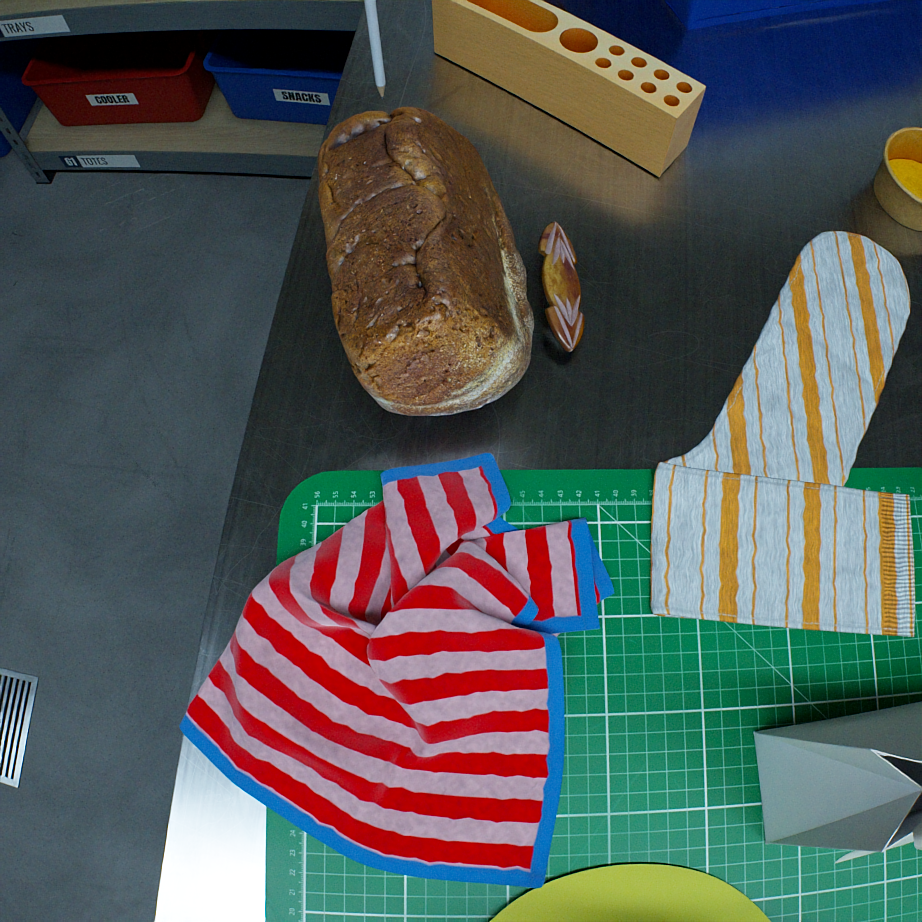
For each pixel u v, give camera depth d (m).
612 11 0.555
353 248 0.375
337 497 0.425
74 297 1.519
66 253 1.556
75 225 1.580
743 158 0.505
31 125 1.691
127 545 1.346
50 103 1.456
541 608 0.398
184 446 1.406
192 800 0.376
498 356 0.373
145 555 1.340
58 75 1.500
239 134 1.511
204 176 1.612
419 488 0.415
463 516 0.404
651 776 0.375
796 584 0.402
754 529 0.412
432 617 0.368
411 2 0.560
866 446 0.435
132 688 1.263
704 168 0.501
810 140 0.511
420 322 0.344
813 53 0.543
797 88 0.529
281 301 0.470
